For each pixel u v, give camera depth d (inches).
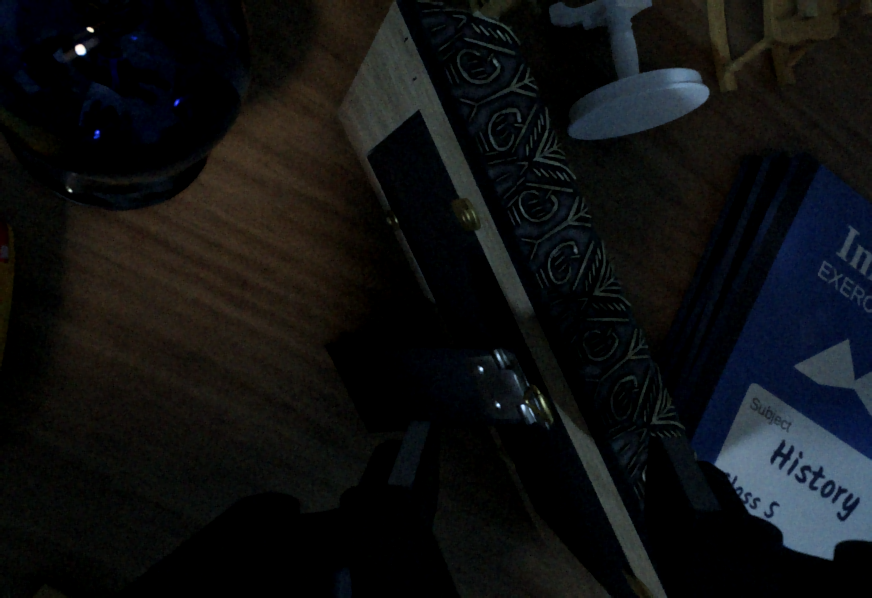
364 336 13.86
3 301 10.20
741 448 15.54
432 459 6.68
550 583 15.27
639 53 15.89
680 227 16.31
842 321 16.44
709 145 16.55
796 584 5.00
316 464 13.57
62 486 12.16
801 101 17.40
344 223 13.71
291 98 13.36
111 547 12.42
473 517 14.67
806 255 16.08
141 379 12.54
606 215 15.67
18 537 11.97
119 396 12.43
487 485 14.77
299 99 13.41
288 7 13.33
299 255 13.43
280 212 13.30
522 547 15.05
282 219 13.32
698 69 16.42
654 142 16.05
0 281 10.03
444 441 14.44
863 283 16.63
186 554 4.86
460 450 14.56
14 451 11.93
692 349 15.66
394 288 14.06
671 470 6.19
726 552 4.96
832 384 16.36
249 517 5.30
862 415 16.65
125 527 12.49
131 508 12.51
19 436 11.95
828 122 17.68
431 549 4.54
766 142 17.08
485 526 14.76
